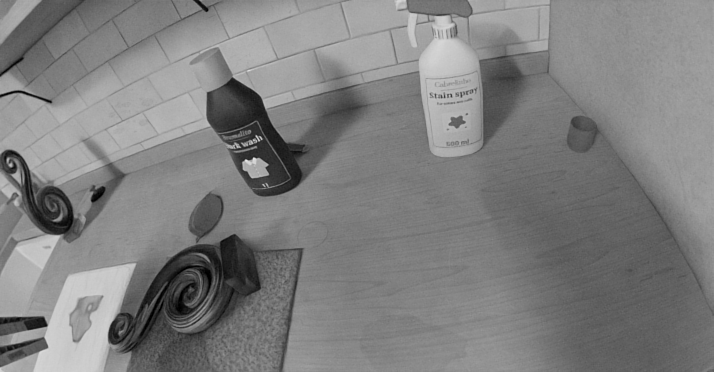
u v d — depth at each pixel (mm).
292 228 492
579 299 307
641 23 288
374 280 398
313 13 532
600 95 436
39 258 896
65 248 646
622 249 325
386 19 544
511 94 582
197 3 480
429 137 499
